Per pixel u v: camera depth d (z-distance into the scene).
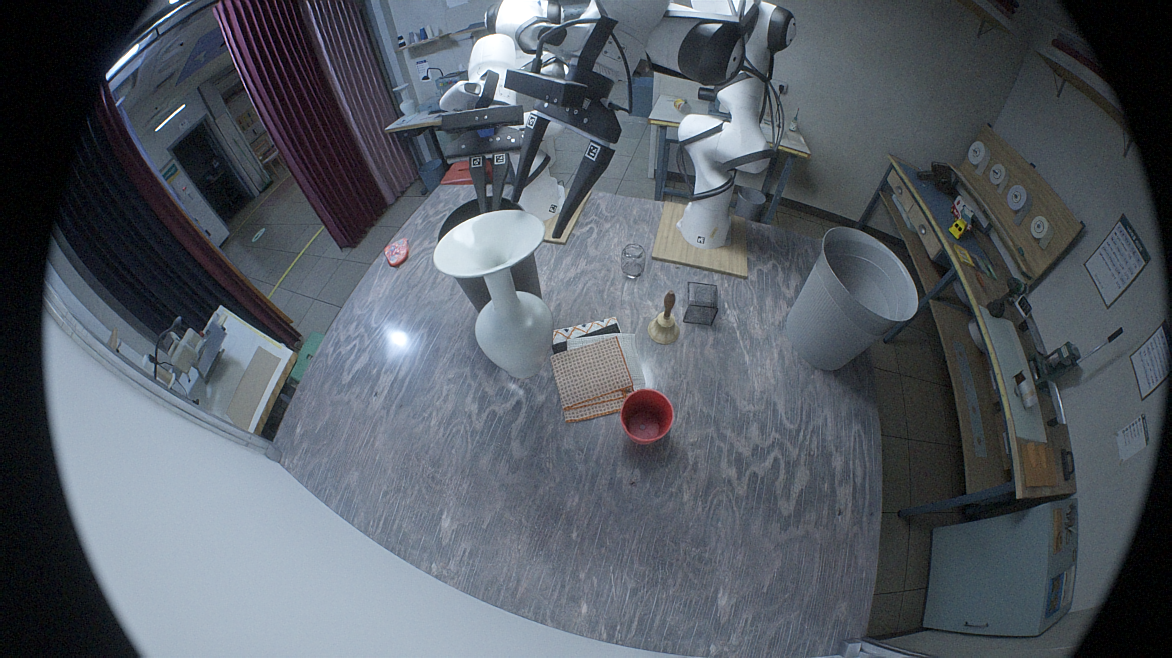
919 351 1.635
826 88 1.469
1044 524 0.349
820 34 1.186
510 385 0.769
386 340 0.847
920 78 1.061
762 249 0.995
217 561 0.139
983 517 0.897
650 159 2.419
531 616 0.495
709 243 0.957
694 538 0.577
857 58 1.199
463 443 0.693
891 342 1.684
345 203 2.082
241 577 0.153
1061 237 0.531
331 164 1.826
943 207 1.272
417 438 0.696
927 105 1.173
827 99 1.529
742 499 0.613
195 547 0.123
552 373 0.784
